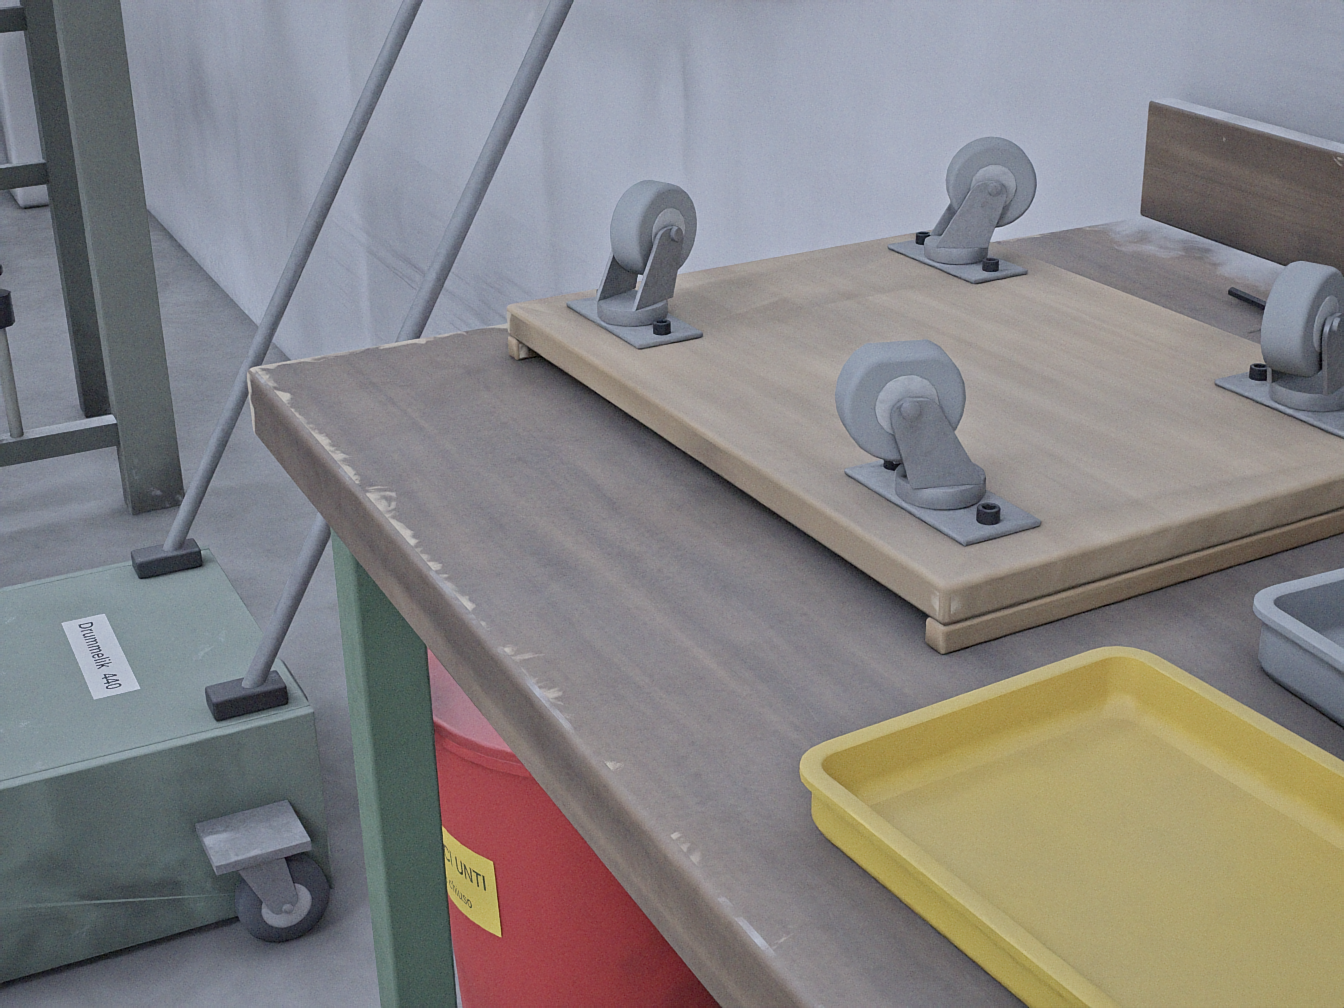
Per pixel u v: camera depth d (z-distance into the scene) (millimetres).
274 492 3068
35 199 4823
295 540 2892
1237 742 605
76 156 2781
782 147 1738
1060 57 1343
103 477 3142
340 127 3045
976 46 1432
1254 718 599
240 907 1918
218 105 3822
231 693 1918
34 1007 1864
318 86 3116
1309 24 1120
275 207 3550
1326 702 640
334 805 2201
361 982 1896
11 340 3829
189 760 1887
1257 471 773
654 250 947
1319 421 815
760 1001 540
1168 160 1217
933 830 582
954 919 525
